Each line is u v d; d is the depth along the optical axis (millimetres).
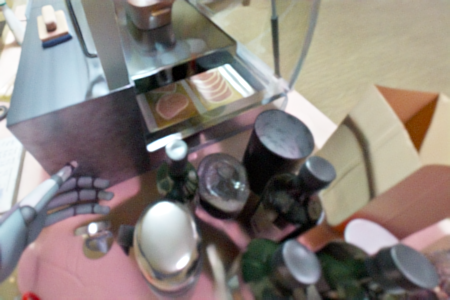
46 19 460
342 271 260
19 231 252
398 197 332
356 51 1842
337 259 269
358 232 385
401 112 401
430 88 1499
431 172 290
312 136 403
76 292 412
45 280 429
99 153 439
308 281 198
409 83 1546
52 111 333
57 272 436
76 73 393
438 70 1610
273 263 238
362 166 383
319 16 2293
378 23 2108
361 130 399
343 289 252
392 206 347
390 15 2190
